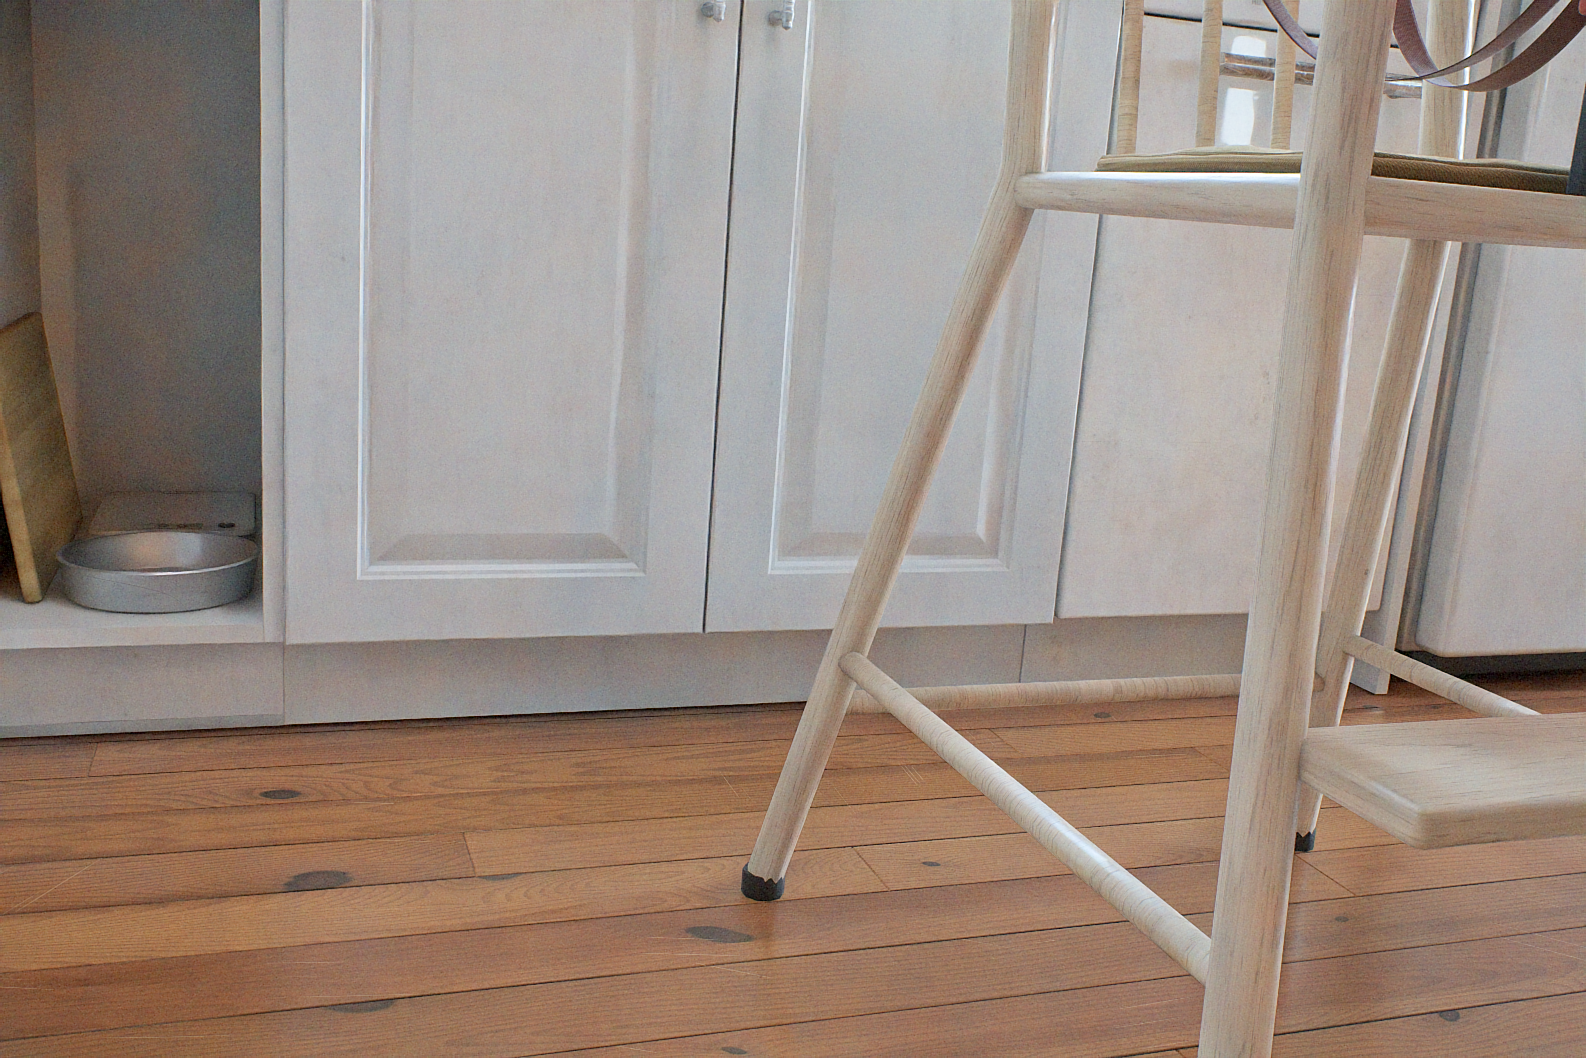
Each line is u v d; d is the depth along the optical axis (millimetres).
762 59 1383
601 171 1358
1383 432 1128
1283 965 1113
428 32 1283
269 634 1372
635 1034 957
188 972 991
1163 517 1651
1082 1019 1016
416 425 1355
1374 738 654
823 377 1476
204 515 1695
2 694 1350
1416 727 673
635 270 1394
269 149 1280
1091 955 1106
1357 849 1339
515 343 1368
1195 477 1653
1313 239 657
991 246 950
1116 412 1600
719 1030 969
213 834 1198
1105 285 1561
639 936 1084
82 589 1367
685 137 1375
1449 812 578
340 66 1265
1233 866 641
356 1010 961
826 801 1358
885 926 1128
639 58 1349
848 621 1061
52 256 1725
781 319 1446
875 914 1146
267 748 1384
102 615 1357
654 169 1380
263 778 1316
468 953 1043
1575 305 1740
